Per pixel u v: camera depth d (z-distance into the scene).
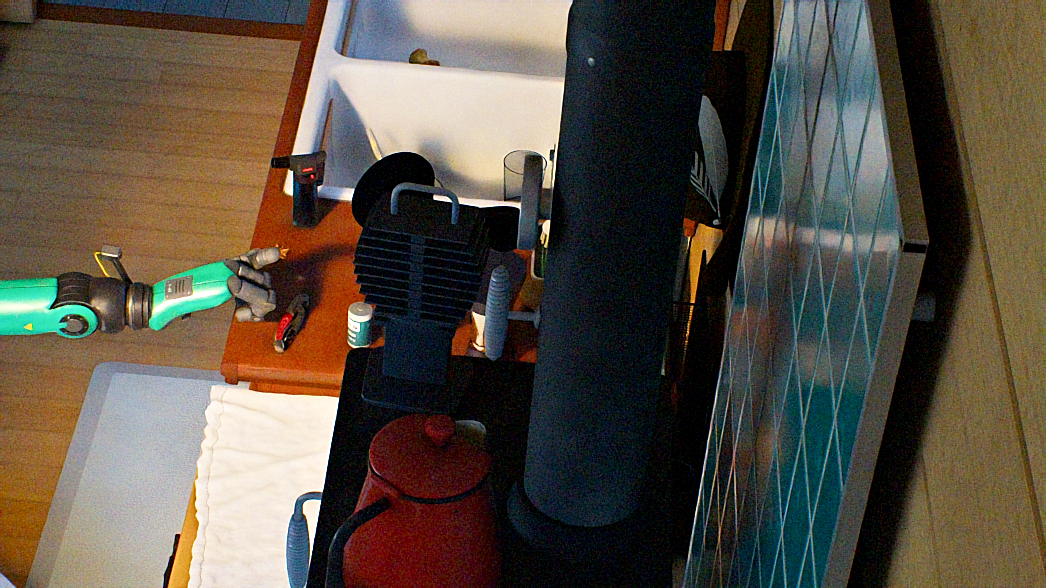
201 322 4.466
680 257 3.133
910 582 1.260
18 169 4.844
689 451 2.578
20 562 3.900
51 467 4.099
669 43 1.489
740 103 2.268
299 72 3.552
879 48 1.326
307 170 3.152
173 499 4.038
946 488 1.182
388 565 1.658
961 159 1.220
